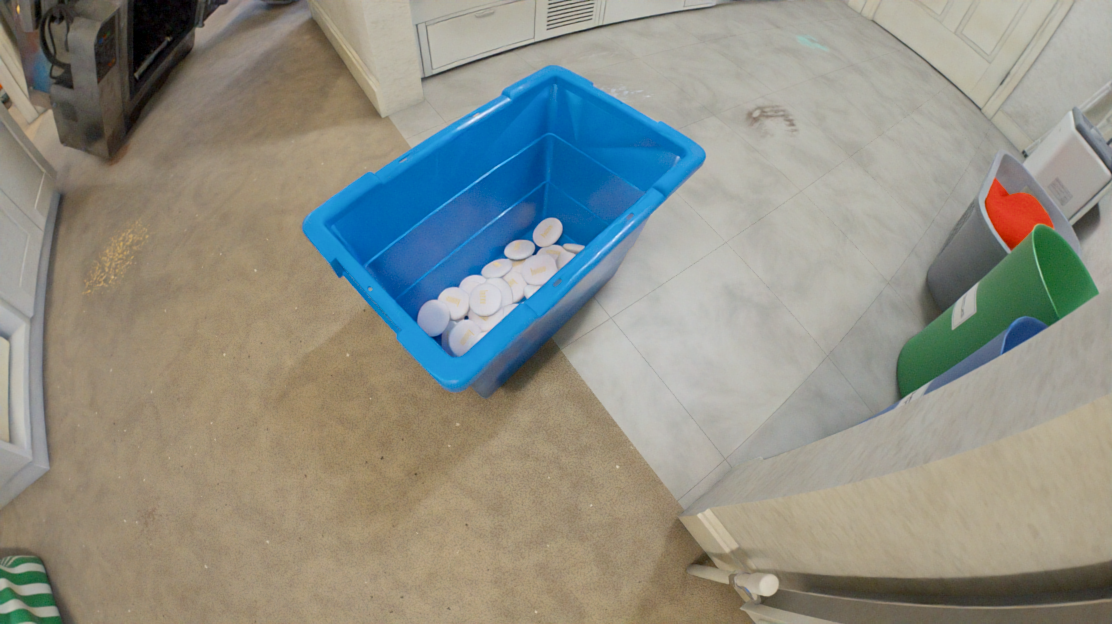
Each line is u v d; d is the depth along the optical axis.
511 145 0.639
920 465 0.201
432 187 0.566
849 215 0.930
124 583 0.431
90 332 0.648
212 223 0.804
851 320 0.786
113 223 0.792
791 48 1.341
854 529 0.279
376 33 0.788
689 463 0.642
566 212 0.783
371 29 0.773
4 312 0.484
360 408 0.650
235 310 0.711
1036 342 0.168
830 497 0.294
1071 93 0.950
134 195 0.839
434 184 0.565
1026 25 0.998
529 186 0.741
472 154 0.586
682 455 0.648
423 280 0.664
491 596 0.531
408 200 0.545
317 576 0.515
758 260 0.838
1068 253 0.434
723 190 0.924
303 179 0.872
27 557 0.349
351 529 0.558
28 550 0.383
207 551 0.500
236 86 1.059
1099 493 0.088
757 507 0.408
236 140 0.935
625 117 0.573
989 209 0.695
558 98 0.631
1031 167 0.800
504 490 0.609
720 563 0.544
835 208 0.936
